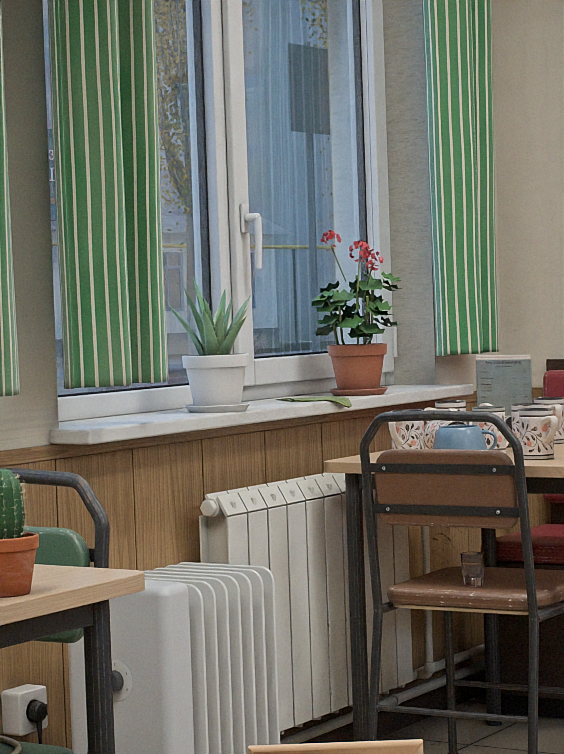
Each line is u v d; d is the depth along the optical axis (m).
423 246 5.174
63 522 3.831
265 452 4.456
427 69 4.961
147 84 3.851
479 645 5.300
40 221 3.785
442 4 5.003
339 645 4.497
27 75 3.755
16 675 3.707
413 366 5.210
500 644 5.081
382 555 4.672
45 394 3.794
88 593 2.540
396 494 4.161
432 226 4.975
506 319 5.505
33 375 3.764
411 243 5.193
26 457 3.733
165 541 4.121
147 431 3.910
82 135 3.729
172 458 4.145
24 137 3.746
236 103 4.558
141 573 2.642
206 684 3.527
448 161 5.017
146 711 3.421
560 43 5.372
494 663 4.975
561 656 4.988
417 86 5.159
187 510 4.191
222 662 3.554
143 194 3.867
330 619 4.464
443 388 5.002
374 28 5.118
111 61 3.720
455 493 4.088
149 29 3.847
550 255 5.421
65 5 3.719
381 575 4.667
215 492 4.282
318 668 4.417
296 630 4.338
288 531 4.315
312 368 4.840
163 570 3.716
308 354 4.893
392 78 5.198
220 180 4.538
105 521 2.834
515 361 4.824
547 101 5.402
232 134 4.545
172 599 3.406
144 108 3.854
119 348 3.741
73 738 3.517
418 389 4.932
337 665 4.489
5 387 3.490
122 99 3.857
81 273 3.737
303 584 4.365
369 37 5.115
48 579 2.610
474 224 5.021
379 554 4.660
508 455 4.370
